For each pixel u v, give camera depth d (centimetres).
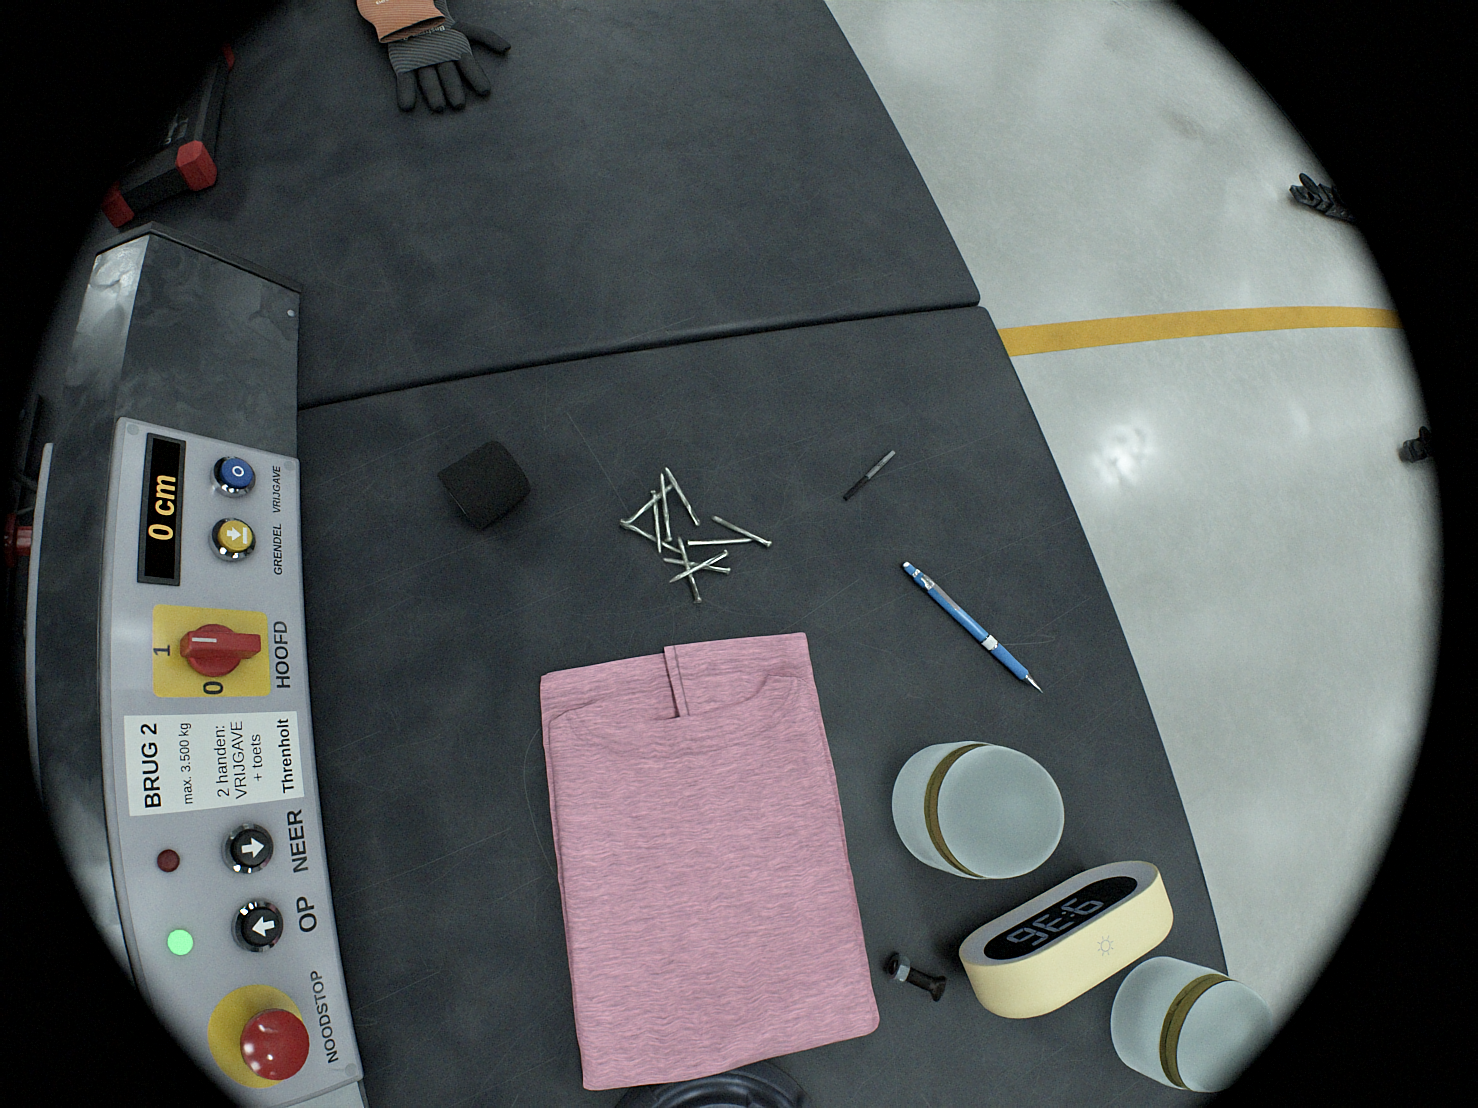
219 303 44.7
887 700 46.0
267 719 38.3
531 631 45.0
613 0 68.6
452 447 48.7
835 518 50.1
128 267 39.4
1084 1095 38.6
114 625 32.2
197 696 35.1
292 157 56.7
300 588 43.3
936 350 56.3
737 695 44.6
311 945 35.4
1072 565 51.0
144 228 40.3
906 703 46.1
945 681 46.9
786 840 41.4
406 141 58.4
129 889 28.0
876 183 62.2
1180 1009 35.4
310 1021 33.4
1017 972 34.6
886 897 41.9
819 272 57.6
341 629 43.6
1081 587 50.5
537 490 48.3
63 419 35.3
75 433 35.2
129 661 32.3
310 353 50.0
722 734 43.0
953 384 55.3
